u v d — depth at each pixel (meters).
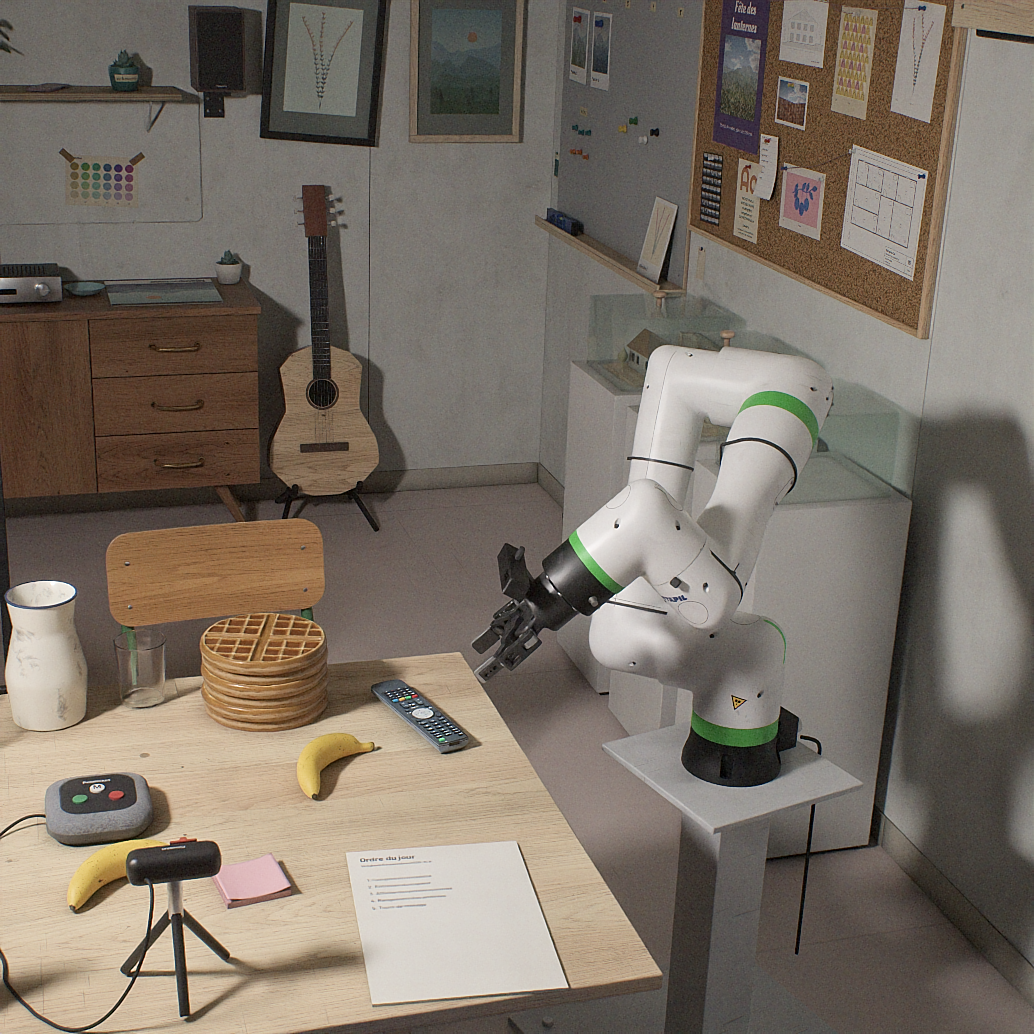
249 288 5.088
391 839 2.019
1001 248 2.893
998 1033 2.880
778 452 2.372
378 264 5.180
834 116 3.407
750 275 3.884
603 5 4.661
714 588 2.201
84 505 5.168
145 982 1.735
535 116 5.161
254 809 2.075
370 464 5.092
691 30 4.084
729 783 2.513
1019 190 2.829
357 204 5.095
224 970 1.759
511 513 5.301
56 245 4.878
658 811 3.558
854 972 3.034
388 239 5.161
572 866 1.976
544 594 2.215
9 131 4.731
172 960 1.772
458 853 1.987
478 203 5.205
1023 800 2.943
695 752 2.544
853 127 3.334
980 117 2.927
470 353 5.372
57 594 2.273
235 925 1.837
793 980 3.004
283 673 2.240
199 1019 1.680
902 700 3.333
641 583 2.531
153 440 4.744
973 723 3.084
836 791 2.515
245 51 4.842
